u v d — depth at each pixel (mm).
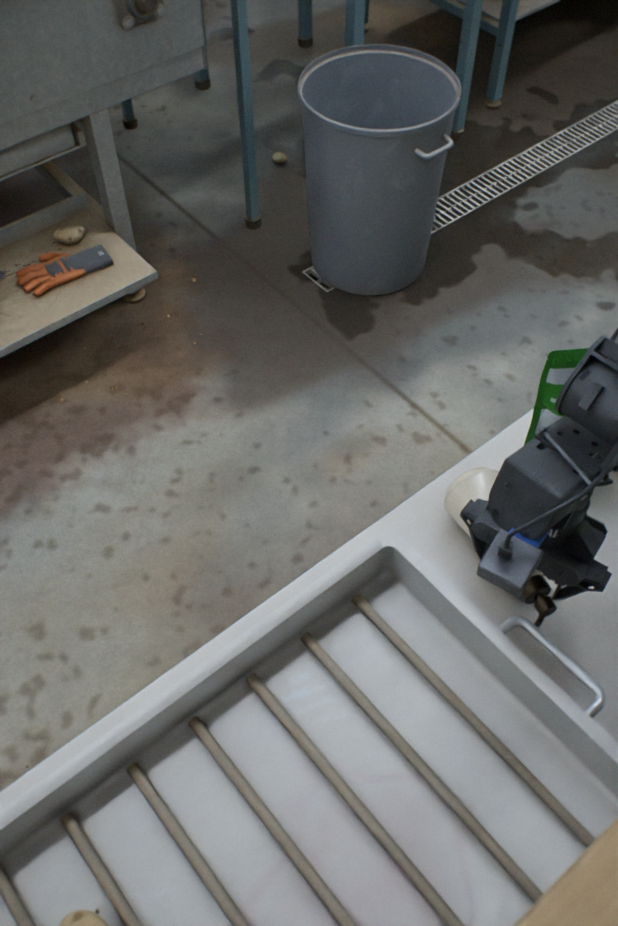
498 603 926
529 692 827
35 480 2132
